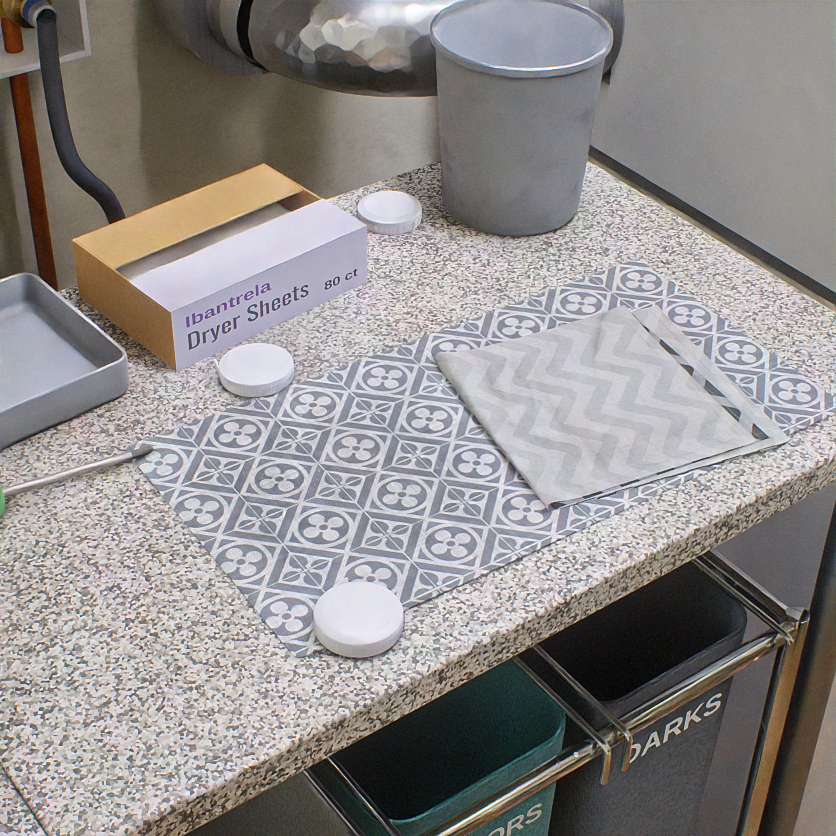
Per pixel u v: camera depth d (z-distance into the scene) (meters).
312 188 1.694
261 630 0.915
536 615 0.931
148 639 0.908
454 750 1.310
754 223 1.355
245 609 0.929
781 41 1.257
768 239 1.348
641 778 1.243
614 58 1.424
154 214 1.182
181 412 1.075
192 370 1.113
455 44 1.259
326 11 1.345
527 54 1.288
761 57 1.280
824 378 1.119
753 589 1.244
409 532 0.982
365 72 1.357
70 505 0.998
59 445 1.045
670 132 1.401
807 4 1.221
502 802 1.078
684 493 1.018
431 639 0.912
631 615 1.361
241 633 0.913
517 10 1.269
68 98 1.459
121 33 1.458
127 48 1.470
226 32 1.407
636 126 1.435
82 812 0.812
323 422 1.067
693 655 1.307
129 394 1.090
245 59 1.418
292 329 1.155
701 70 1.342
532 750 1.115
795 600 1.490
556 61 1.282
